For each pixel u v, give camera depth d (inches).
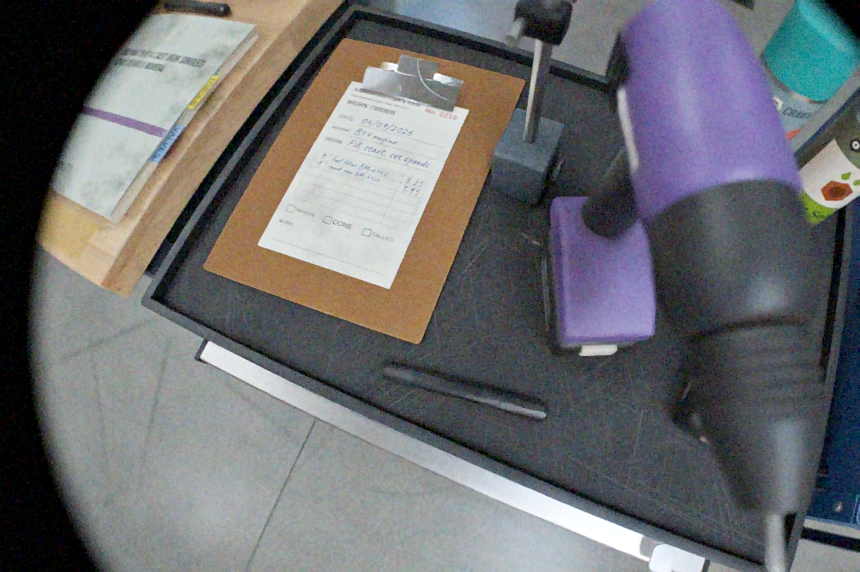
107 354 48.26
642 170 6.07
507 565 43.46
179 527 43.16
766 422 4.55
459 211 15.37
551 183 14.86
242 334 14.05
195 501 44.06
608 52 63.31
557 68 17.14
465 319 14.39
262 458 45.70
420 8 65.20
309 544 43.41
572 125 16.72
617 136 16.64
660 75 5.74
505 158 13.74
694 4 5.78
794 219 4.80
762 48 65.59
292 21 17.77
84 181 14.37
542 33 9.57
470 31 63.78
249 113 18.02
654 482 13.09
